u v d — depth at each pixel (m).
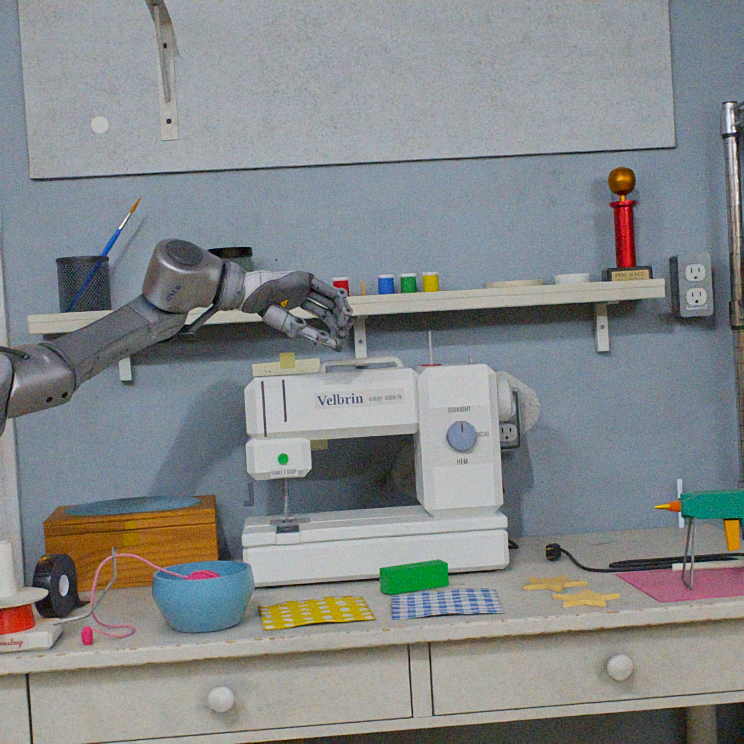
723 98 2.075
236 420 2.035
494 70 2.033
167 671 1.523
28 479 2.014
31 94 1.980
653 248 2.075
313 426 1.794
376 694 1.543
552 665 1.558
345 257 2.038
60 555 1.673
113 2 1.985
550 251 2.063
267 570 1.765
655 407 2.085
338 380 1.800
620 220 2.000
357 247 2.039
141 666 1.521
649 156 2.069
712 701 1.577
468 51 2.029
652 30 2.049
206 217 2.020
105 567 1.837
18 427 2.010
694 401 2.090
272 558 1.764
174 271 1.605
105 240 2.009
